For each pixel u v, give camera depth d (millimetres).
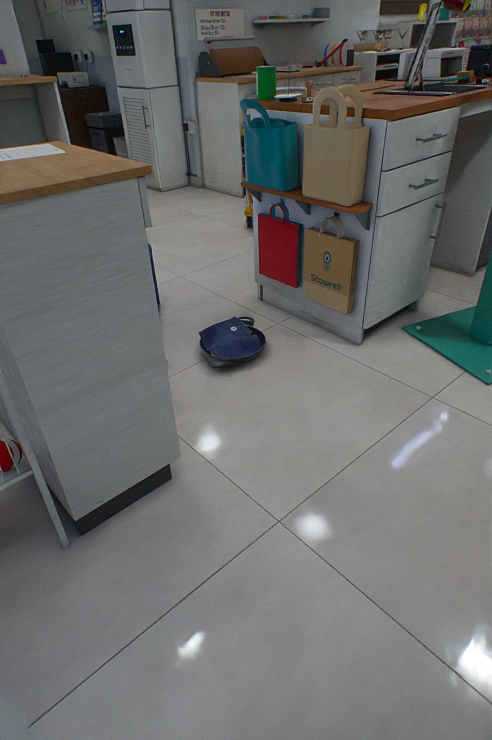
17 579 1222
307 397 1790
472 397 1755
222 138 3988
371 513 1346
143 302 1140
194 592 1173
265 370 1947
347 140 1617
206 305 2450
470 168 2392
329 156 1694
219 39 3834
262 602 1146
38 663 1056
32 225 903
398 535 1285
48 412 1088
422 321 2205
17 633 1111
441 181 1945
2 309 928
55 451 1143
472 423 1639
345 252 1880
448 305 2350
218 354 1982
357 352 2033
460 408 1706
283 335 2172
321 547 1262
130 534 1318
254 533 1305
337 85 4318
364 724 941
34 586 1204
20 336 973
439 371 1897
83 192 942
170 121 4141
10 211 869
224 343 2045
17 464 1109
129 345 1163
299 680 1007
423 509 1352
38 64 5510
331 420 1678
